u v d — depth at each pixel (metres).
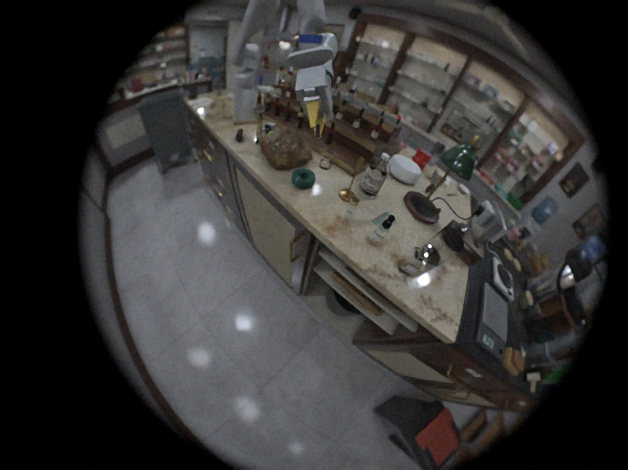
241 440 0.370
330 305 0.913
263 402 0.584
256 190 0.522
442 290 0.358
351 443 0.514
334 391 0.744
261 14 0.219
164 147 1.078
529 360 0.260
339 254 0.360
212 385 0.534
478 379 0.311
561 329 0.327
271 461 0.326
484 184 1.685
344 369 0.853
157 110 0.777
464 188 0.830
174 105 0.887
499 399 0.294
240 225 1.002
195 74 1.137
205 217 1.185
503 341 0.277
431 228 0.496
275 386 0.673
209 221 1.179
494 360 0.256
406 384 0.848
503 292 0.408
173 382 0.424
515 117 1.134
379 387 0.811
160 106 0.776
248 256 1.137
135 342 0.421
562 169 1.036
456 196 0.742
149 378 0.338
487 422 0.553
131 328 0.452
